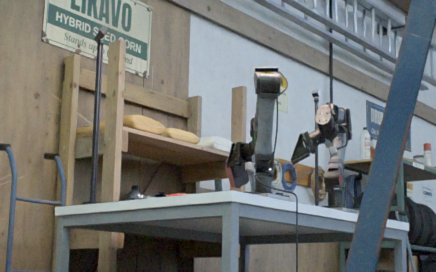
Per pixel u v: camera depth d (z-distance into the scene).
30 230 3.395
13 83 3.398
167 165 4.140
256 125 2.608
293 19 5.178
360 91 6.121
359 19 6.231
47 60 3.566
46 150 3.510
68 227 2.848
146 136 3.422
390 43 6.170
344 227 2.739
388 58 6.159
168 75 4.245
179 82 4.315
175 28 4.333
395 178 0.776
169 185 4.163
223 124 4.622
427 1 0.803
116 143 3.258
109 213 2.641
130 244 3.884
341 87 5.871
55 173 3.539
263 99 2.467
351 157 5.891
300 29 5.461
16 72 3.417
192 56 4.446
